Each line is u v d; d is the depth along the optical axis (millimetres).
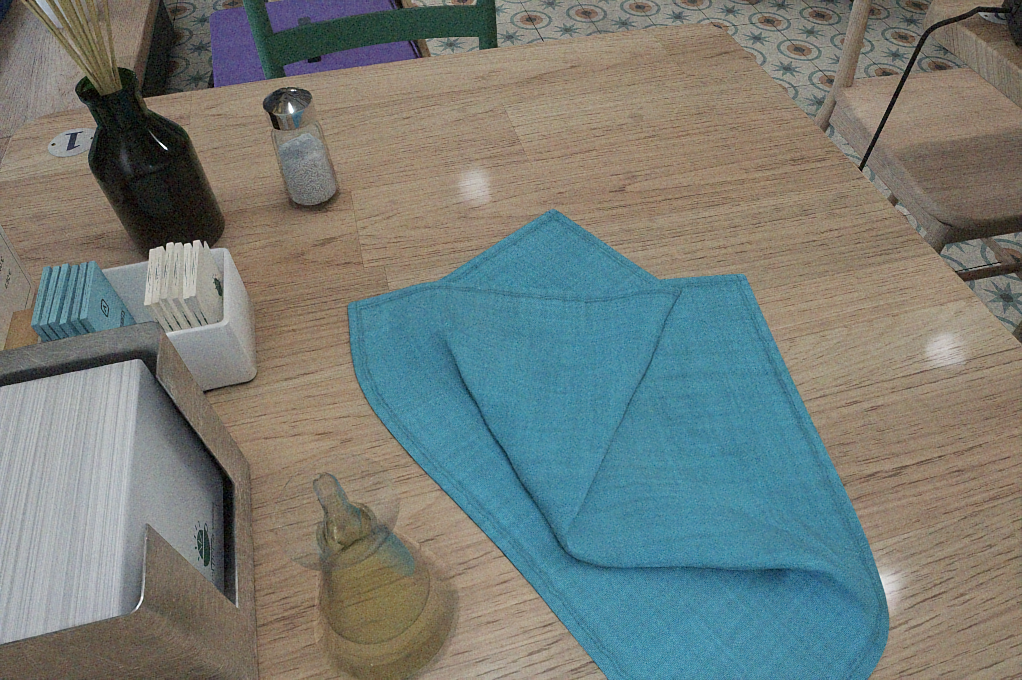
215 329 368
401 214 509
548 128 579
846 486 367
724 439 384
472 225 501
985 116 1107
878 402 402
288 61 901
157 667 243
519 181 533
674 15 2291
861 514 357
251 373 406
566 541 331
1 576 225
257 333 435
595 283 460
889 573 336
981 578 334
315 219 505
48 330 350
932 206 967
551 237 491
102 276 382
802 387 409
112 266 474
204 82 2022
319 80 629
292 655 312
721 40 678
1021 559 340
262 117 591
